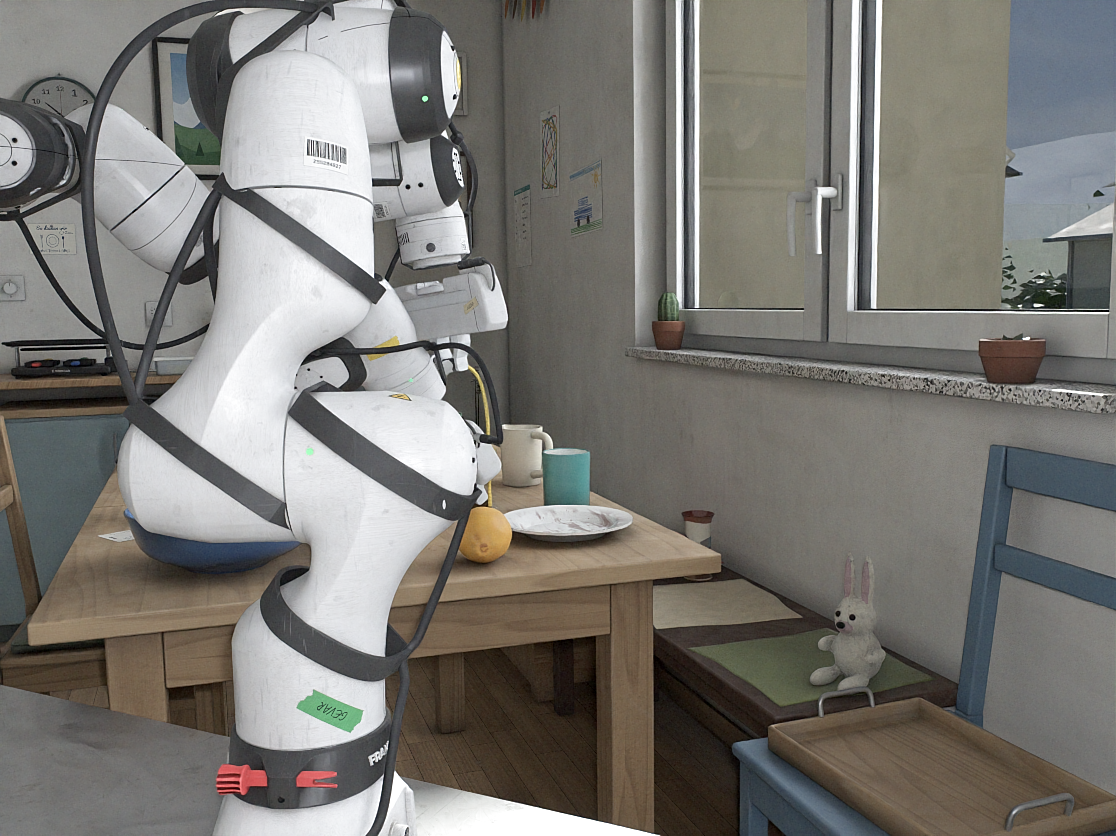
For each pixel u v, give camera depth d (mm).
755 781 1467
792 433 2224
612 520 1571
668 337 2800
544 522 1605
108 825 918
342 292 734
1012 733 1645
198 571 1348
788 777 1398
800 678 1758
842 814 1296
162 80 3775
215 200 740
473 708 2814
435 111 827
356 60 803
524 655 2907
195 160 3837
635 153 2955
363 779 747
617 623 1451
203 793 975
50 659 1936
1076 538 1503
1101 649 1470
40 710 1182
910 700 1568
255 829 717
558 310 3657
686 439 2722
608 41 3094
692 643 1946
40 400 3691
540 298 3847
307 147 723
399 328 1219
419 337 1375
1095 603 1393
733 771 2416
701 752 2520
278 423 723
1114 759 1458
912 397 1838
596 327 3309
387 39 807
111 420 3412
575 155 3413
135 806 952
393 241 4103
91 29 3693
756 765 1443
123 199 1091
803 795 1347
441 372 1295
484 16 4126
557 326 3677
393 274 4116
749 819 1493
